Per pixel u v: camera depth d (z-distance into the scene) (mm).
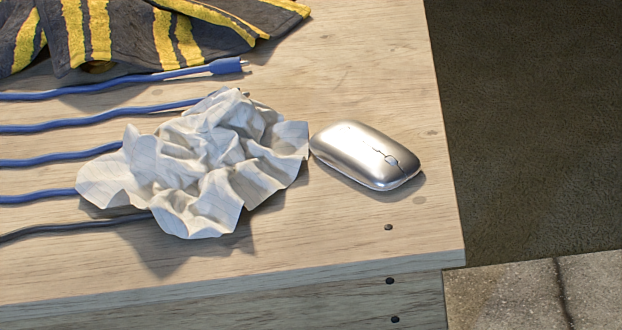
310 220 1284
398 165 1304
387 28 1515
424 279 1277
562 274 2406
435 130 1368
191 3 1520
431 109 1395
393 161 1305
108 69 1506
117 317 1280
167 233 1290
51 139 1421
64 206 1336
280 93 1442
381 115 1396
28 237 1306
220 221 1276
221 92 1416
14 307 1239
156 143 1331
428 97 1411
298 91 1442
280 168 1329
